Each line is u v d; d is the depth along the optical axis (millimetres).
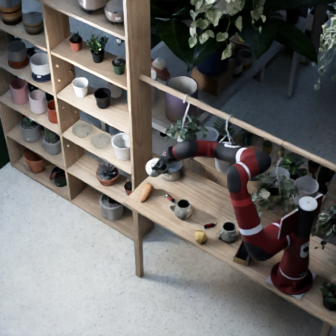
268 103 5742
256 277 3797
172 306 4567
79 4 3829
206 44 3986
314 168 4635
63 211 5184
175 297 4610
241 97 5819
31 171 5457
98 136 4679
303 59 6034
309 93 5775
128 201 4234
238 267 3850
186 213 4064
